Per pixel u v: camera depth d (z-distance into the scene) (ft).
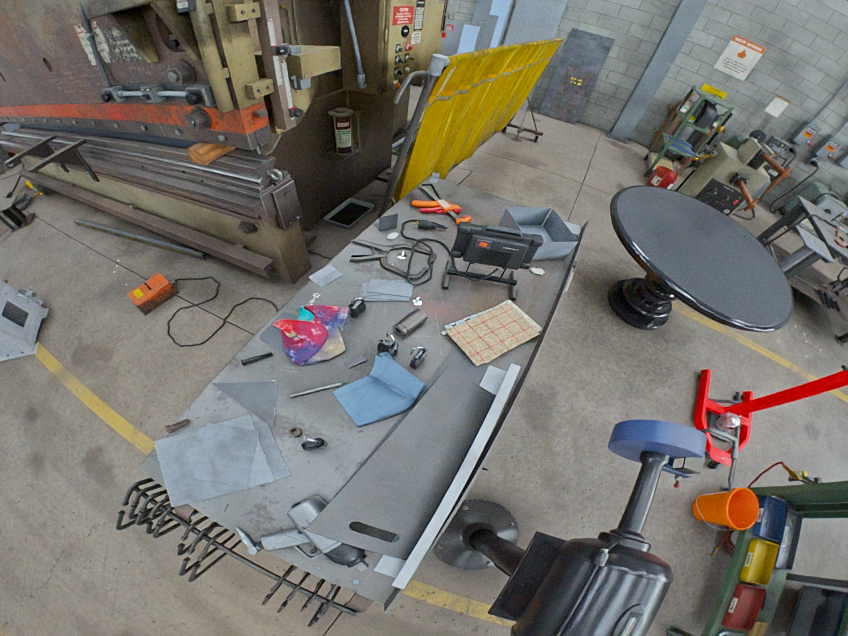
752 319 3.886
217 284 6.555
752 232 9.645
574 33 9.457
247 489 2.225
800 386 3.801
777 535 3.443
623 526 1.835
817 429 5.340
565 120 12.992
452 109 4.575
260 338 2.929
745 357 6.386
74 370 5.234
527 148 10.789
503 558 2.812
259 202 4.349
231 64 2.564
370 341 2.993
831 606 2.484
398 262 3.526
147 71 2.861
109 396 5.053
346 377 2.793
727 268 4.462
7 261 6.688
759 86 7.574
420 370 2.870
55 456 4.294
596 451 5.127
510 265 2.974
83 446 4.488
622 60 9.690
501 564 2.791
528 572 2.079
